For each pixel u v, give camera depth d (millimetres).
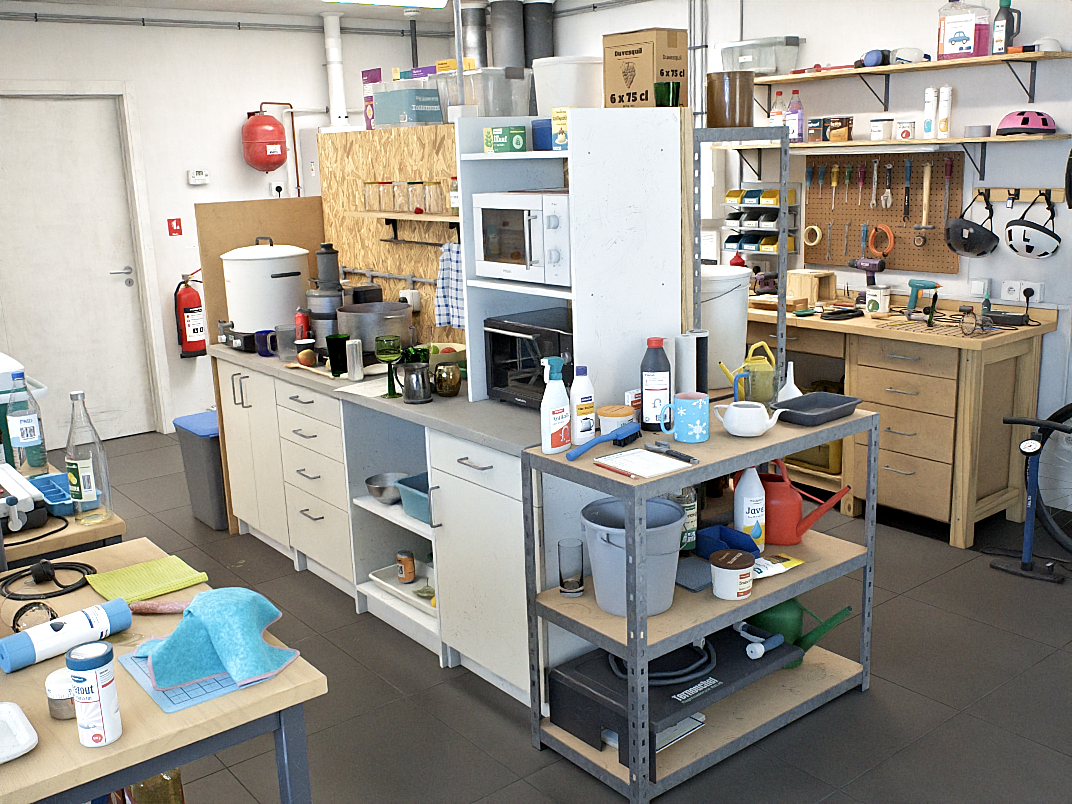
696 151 3159
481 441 3079
